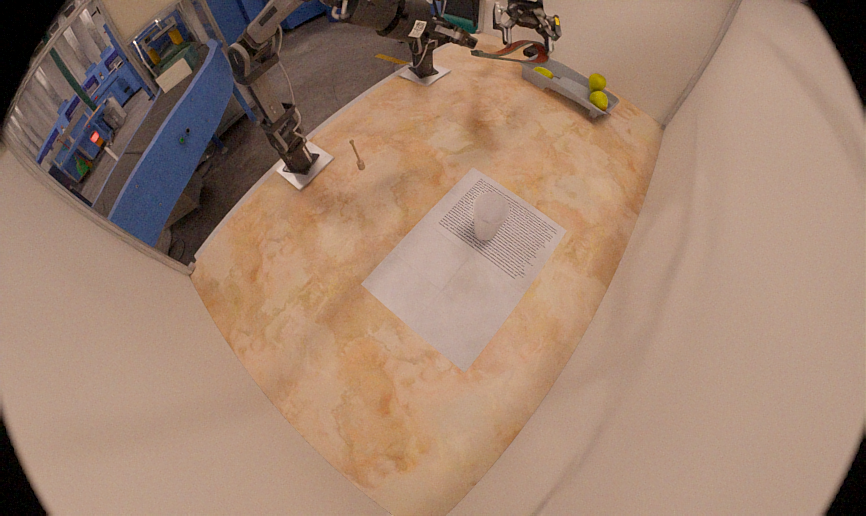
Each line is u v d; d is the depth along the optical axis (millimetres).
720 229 242
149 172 698
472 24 1477
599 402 321
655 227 492
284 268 631
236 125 1910
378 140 758
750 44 169
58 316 113
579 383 420
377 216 669
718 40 344
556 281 602
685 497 98
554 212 662
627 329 381
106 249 299
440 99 817
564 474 265
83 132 1616
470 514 369
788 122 103
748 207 188
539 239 637
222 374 446
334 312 592
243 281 623
